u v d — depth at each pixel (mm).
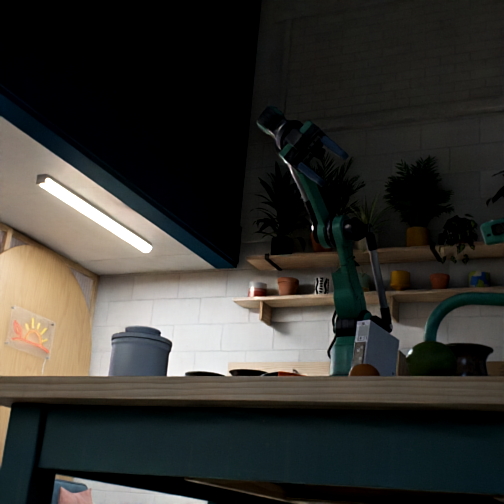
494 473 1061
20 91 4144
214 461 1221
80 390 1285
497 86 5895
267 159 6496
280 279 5909
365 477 1125
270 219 5982
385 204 5962
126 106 5050
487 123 5847
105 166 4799
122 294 6636
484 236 1742
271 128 1466
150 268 6493
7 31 4083
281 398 1146
